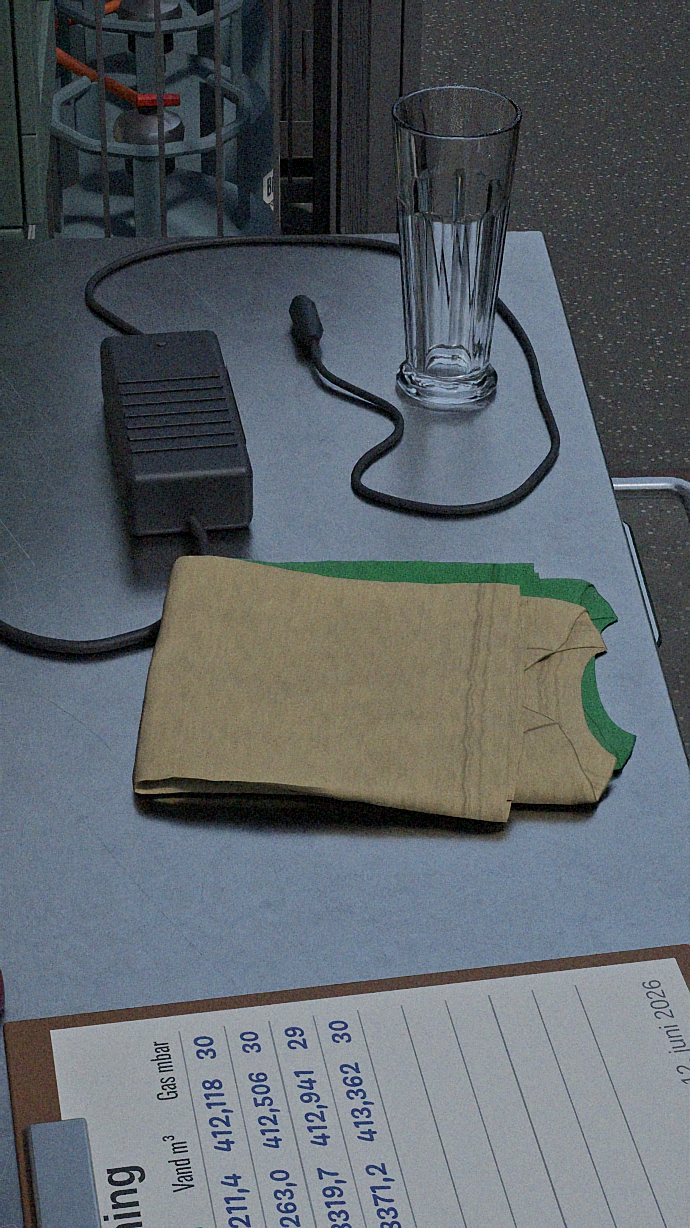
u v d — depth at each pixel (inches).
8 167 71.65
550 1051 44.50
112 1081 43.81
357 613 54.42
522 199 153.39
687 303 142.69
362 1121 43.10
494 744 50.63
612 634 55.15
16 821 49.79
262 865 48.78
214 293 67.86
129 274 68.71
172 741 50.61
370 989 45.76
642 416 132.44
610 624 55.46
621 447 129.87
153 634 54.72
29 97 70.56
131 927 47.30
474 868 48.76
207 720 51.14
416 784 49.86
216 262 69.33
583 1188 41.92
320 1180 42.01
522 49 172.35
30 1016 45.35
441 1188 41.89
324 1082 43.84
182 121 118.99
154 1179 41.99
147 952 46.74
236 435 58.62
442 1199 41.69
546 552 57.76
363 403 63.17
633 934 47.27
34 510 59.01
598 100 165.51
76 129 111.97
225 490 57.64
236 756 50.43
